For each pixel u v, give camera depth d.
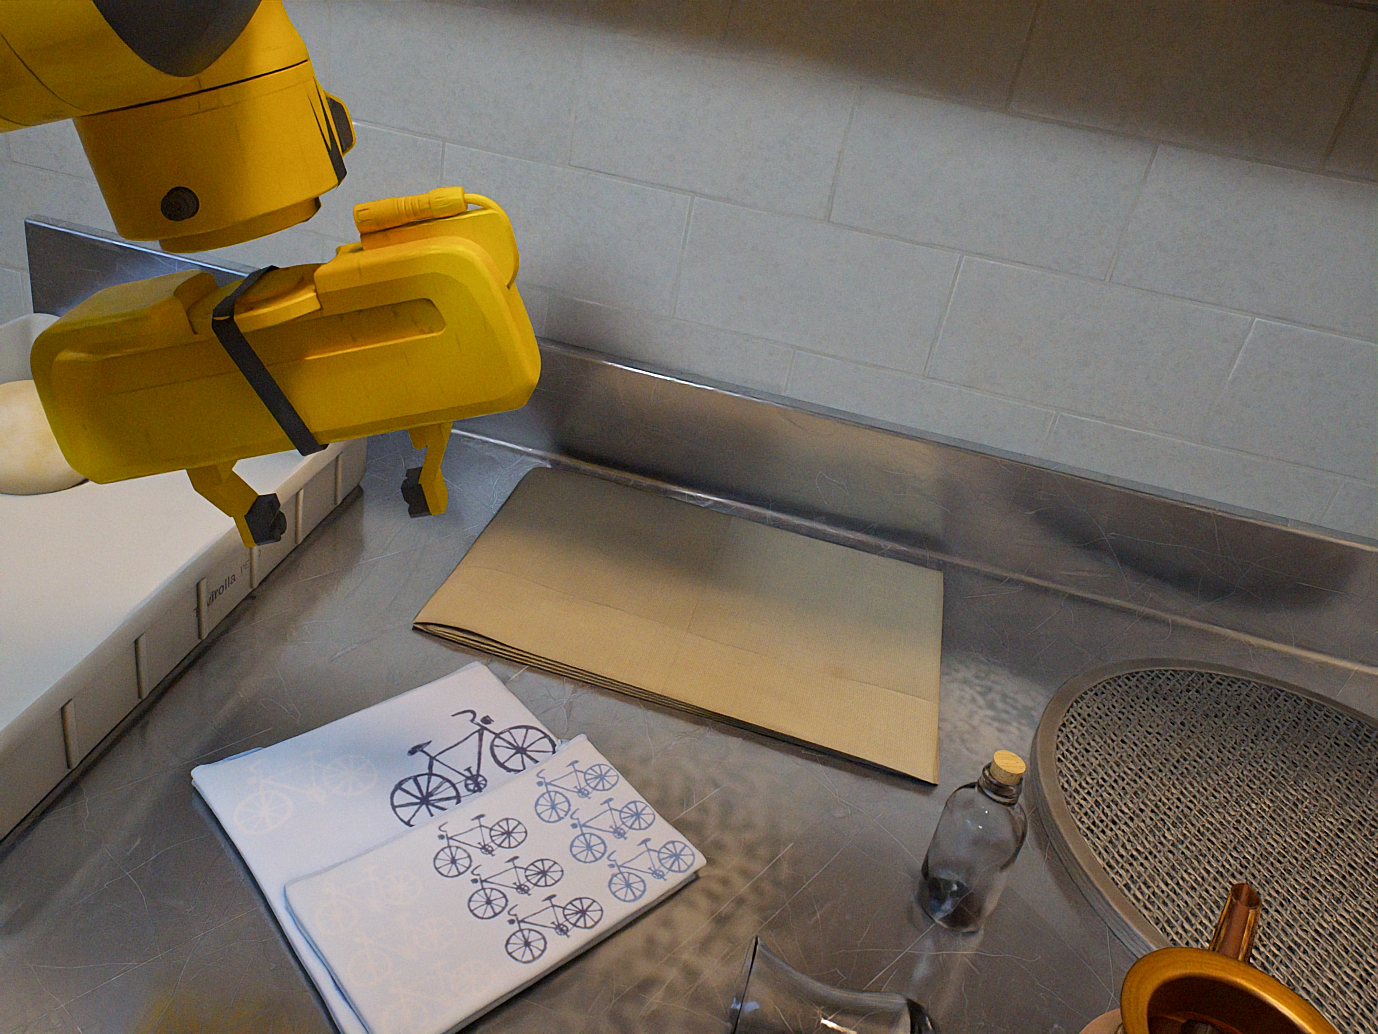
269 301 0.423
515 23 0.805
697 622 0.746
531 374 0.441
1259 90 0.708
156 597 0.588
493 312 0.427
